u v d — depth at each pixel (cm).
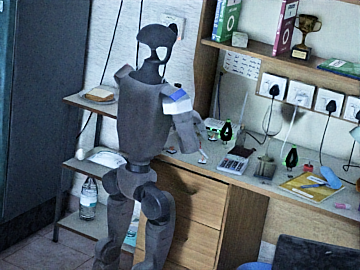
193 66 327.4
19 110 339.5
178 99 263.6
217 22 320.3
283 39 315.0
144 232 321.0
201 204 303.9
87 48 379.7
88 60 381.3
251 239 343.4
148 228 287.7
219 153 314.7
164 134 276.2
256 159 314.3
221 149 319.2
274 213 351.3
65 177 391.3
